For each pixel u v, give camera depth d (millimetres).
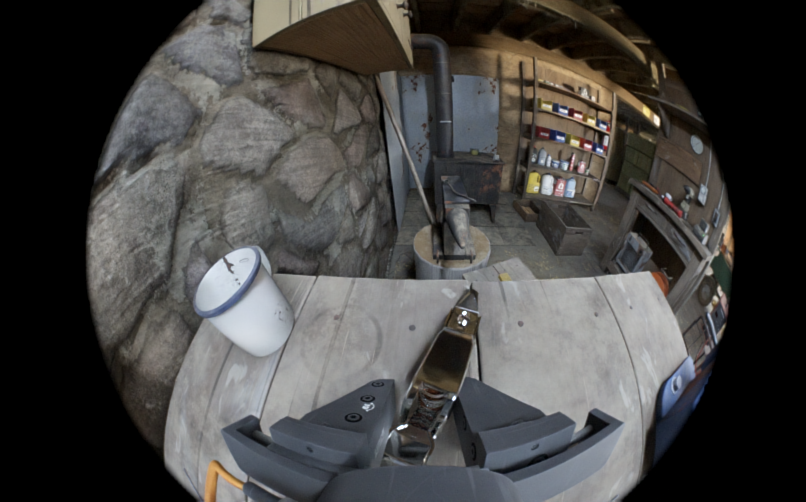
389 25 241
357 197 874
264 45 165
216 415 85
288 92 330
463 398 84
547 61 1186
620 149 2475
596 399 86
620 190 2693
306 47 261
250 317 126
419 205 2274
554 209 1677
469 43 1282
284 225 416
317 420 60
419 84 1705
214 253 233
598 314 150
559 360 128
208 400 94
